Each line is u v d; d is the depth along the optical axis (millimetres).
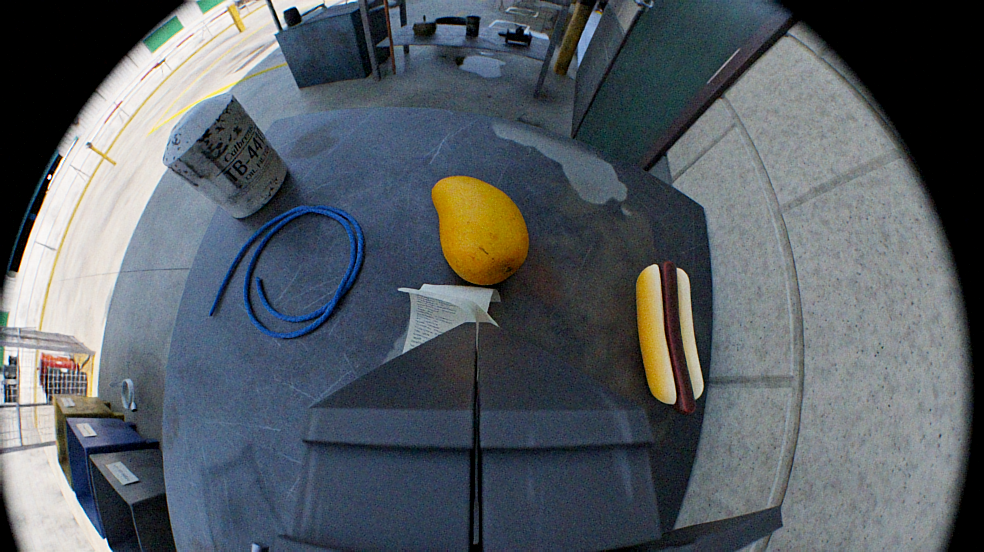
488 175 234
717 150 209
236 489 212
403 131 224
